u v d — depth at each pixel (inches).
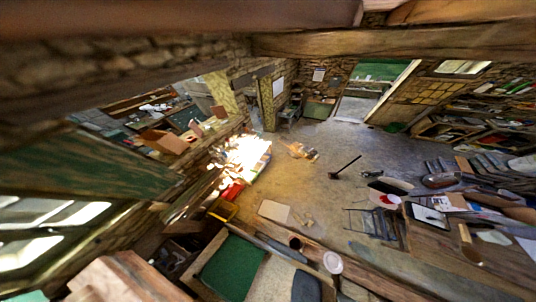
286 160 116.28
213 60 45.30
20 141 21.73
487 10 12.19
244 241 66.48
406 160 111.43
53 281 32.36
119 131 74.08
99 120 104.31
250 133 83.45
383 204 70.30
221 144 70.21
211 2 3.77
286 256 61.60
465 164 90.11
